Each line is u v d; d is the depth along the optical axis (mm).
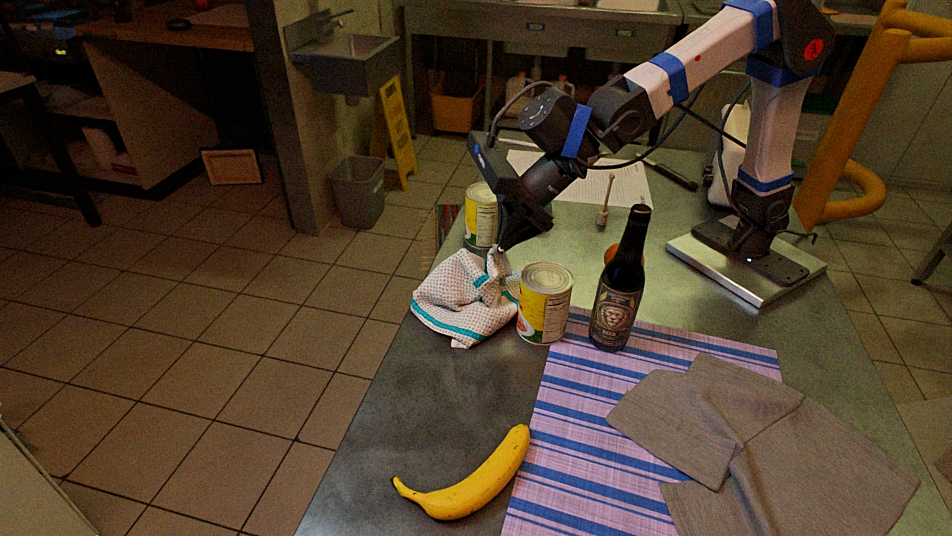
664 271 906
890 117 2886
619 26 2788
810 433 640
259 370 1869
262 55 2053
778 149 764
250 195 2889
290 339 1996
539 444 622
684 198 1118
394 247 2504
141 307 2129
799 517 553
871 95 1788
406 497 568
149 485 1510
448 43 3697
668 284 877
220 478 1532
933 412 1752
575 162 679
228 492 1497
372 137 2794
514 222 745
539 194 699
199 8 2459
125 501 1471
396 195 2916
